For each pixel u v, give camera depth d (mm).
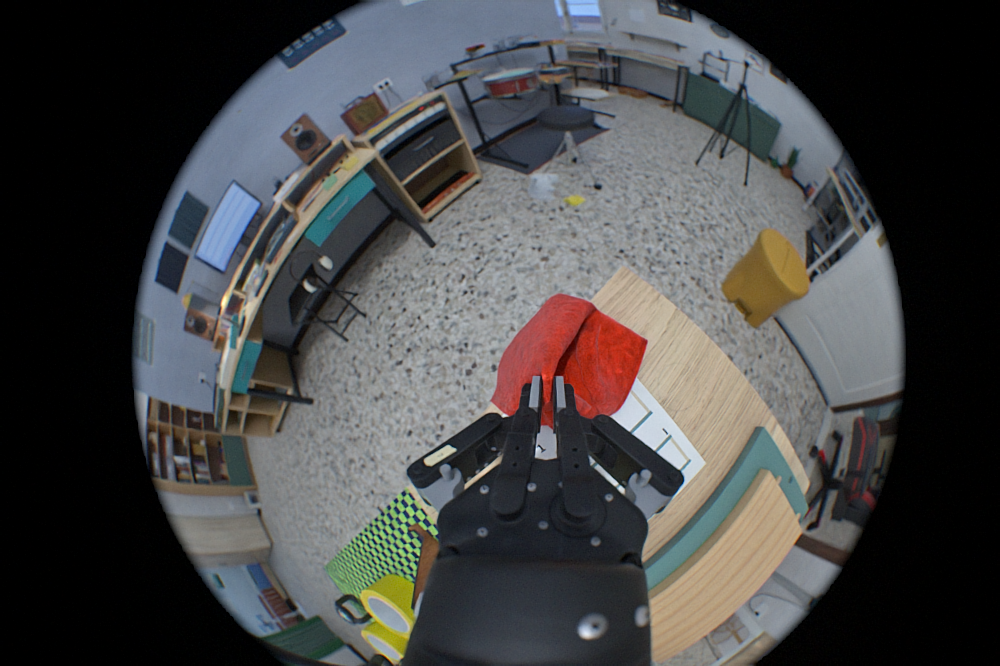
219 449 1067
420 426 1074
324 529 1057
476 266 1218
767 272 559
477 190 1395
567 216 1182
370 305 1343
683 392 225
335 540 1020
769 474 141
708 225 992
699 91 821
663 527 192
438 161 1370
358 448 1127
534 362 176
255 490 1357
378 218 1418
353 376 1245
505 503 72
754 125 648
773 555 95
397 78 599
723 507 164
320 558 1005
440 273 1262
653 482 83
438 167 1415
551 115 790
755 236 899
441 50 535
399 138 786
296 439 1284
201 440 794
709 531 160
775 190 895
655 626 119
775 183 903
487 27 439
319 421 1248
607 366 239
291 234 630
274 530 1189
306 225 615
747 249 902
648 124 1326
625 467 98
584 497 72
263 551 952
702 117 1145
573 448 97
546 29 551
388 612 183
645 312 255
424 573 173
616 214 1125
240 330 588
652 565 167
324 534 1048
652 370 239
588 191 1203
